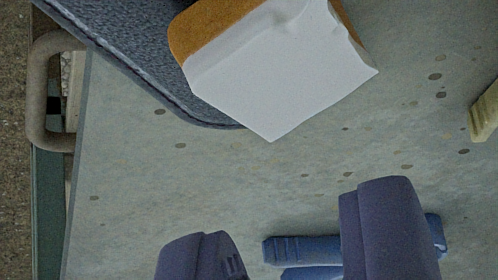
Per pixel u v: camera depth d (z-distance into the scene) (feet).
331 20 0.804
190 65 0.817
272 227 1.295
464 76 1.057
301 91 0.861
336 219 1.296
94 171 1.136
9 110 5.744
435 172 1.221
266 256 1.298
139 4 0.852
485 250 1.421
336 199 1.251
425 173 1.220
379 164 1.191
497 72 1.057
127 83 1.004
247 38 0.799
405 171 1.211
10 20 5.102
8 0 4.977
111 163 1.126
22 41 5.249
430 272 0.499
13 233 6.946
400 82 1.054
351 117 1.100
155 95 0.995
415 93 1.074
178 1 0.854
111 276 1.364
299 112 0.882
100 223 1.238
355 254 0.512
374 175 1.211
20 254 7.213
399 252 0.501
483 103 1.075
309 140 1.130
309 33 0.810
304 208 1.262
